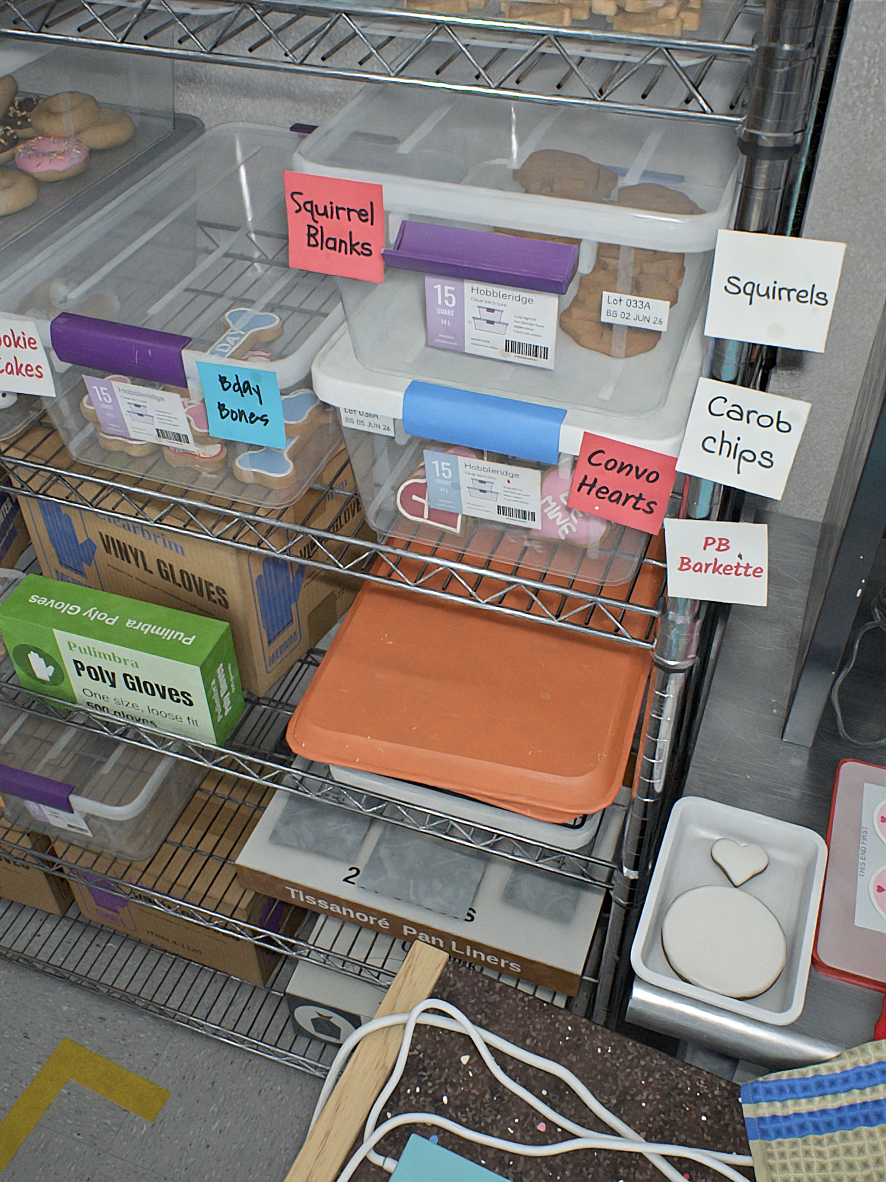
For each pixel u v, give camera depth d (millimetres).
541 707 1018
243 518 871
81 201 998
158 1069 1709
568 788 956
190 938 1626
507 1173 775
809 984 837
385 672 1064
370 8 584
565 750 979
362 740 1004
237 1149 1624
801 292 596
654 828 951
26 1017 1771
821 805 954
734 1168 776
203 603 1131
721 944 845
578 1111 805
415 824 1066
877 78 950
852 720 1022
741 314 615
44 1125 1650
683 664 800
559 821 977
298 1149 1623
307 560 879
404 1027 846
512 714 1014
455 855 1354
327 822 1389
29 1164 1611
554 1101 811
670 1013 828
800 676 949
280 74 1133
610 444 729
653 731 861
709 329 625
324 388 785
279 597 1140
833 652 919
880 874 886
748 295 607
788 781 973
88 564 1214
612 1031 849
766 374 1109
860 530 835
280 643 1175
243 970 1628
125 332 816
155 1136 1638
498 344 730
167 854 1560
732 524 709
